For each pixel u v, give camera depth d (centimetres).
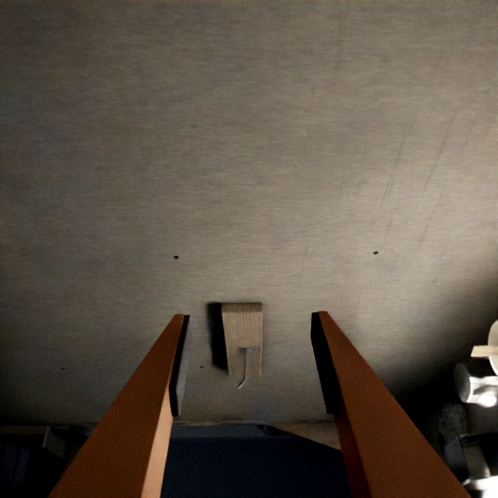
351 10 36.1
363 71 40.6
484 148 48.1
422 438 8.8
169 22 36.7
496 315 79.1
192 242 60.7
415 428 9.0
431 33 37.7
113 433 9.0
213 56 39.2
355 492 8.8
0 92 41.5
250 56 39.3
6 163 48.7
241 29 37.3
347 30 37.5
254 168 50.1
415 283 70.0
